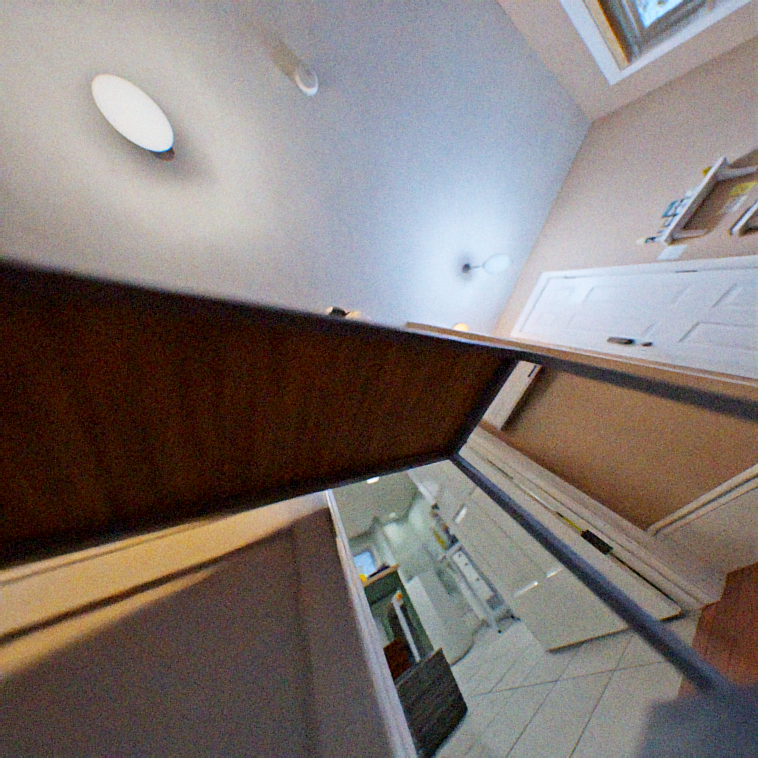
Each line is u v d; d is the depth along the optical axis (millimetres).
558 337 2388
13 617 205
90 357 158
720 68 1451
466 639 2607
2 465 170
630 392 912
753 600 579
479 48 1415
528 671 1088
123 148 1059
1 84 867
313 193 1452
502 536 1273
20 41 840
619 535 840
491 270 1977
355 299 1974
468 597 3179
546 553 1057
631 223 1853
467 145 1688
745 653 480
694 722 132
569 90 1775
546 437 1213
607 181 1961
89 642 200
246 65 1081
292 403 256
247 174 1279
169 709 173
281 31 1071
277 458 294
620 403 941
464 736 973
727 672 473
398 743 379
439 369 340
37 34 846
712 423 744
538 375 1183
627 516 931
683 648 225
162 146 973
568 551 309
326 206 1519
